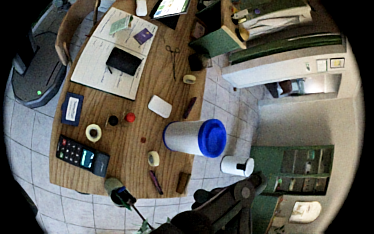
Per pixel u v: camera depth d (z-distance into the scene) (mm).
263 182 92
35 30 486
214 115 1972
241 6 1779
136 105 521
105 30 422
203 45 685
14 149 417
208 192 133
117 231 985
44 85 565
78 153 348
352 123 1055
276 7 1242
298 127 2204
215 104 2001
